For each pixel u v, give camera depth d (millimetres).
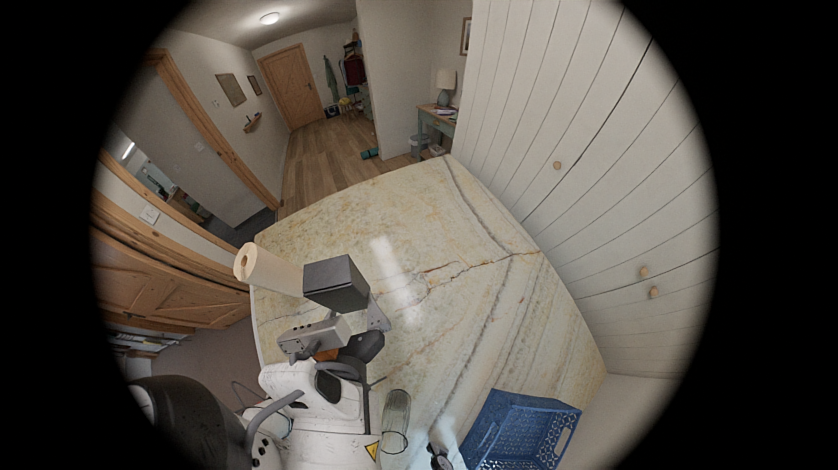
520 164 564
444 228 624
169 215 287
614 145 186
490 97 503
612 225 271
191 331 750
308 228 654
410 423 280
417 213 667
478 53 393
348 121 2842
